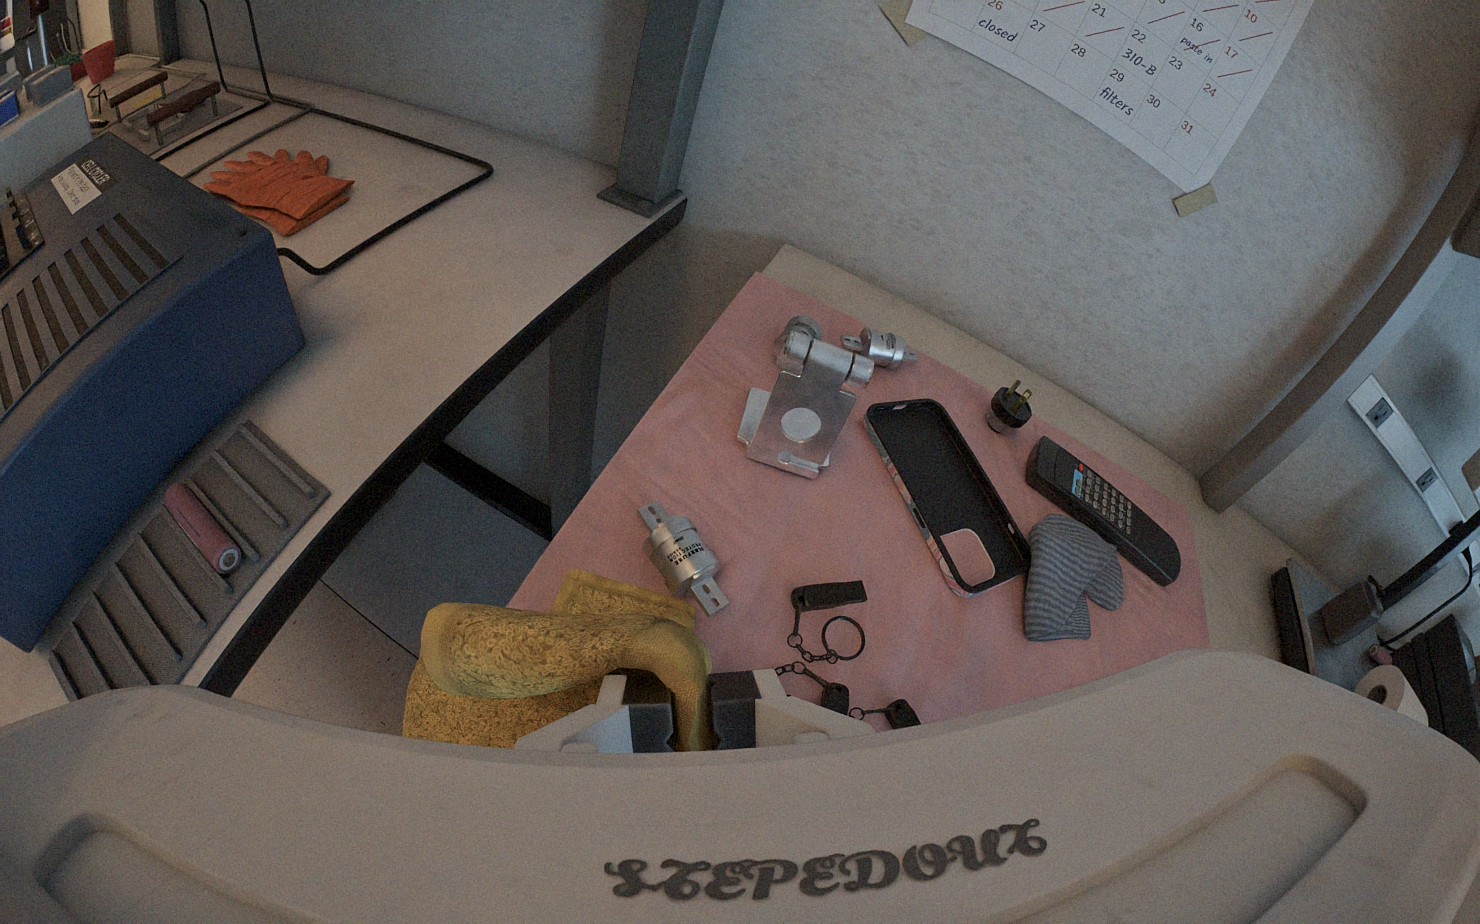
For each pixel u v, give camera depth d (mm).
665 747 95
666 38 393
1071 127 366
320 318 321
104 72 545
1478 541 282
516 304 380
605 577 264
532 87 524
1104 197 390
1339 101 215
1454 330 228
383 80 574
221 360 224
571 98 520
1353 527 423
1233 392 432
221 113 484
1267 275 347
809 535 317
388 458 275
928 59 380
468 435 1096
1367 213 250
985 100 384
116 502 168
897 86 406
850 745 64
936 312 536
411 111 563
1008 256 466
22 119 162
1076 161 382
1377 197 235
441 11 482
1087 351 489
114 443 161
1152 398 485
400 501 950
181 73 572
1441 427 282
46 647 115
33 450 108
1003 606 317
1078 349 493
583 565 269
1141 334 450
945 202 459
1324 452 403
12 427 99
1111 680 70
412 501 959
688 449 335
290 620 882
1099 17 294
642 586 271
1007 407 405
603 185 523
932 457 383
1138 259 408
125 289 167
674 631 117
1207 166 324
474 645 109
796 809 50
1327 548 462
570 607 245
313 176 404
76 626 131
